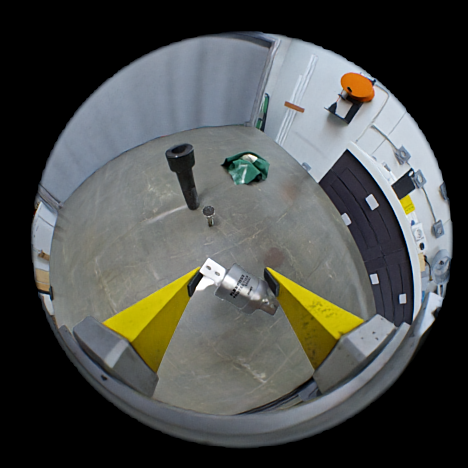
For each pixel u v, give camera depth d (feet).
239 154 0.863
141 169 0.871
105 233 0.597
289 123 2.442
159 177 0.859
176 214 0.763
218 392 0.363
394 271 0.805
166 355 0.428
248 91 0.930
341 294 0.749
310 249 0.840
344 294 0.753
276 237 0.825
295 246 0.826
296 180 1.114
